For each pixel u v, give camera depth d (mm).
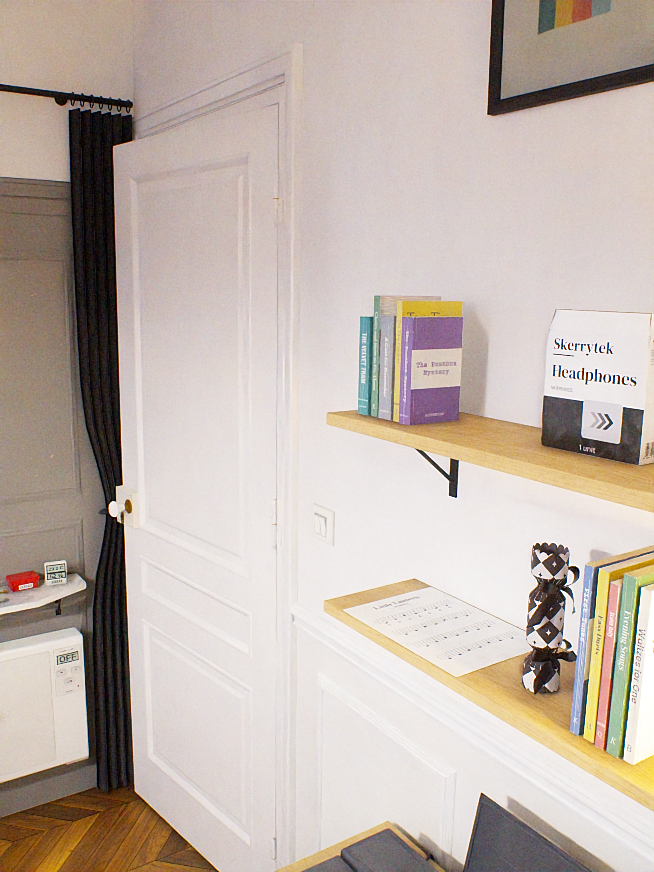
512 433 1223
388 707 1699
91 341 2573
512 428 1267
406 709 1646
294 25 1760
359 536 1731
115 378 2624
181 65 2254
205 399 2221
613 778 949
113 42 2499
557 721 1060
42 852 2542
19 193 2405
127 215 2425
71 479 2655
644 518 1135
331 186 1699
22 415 2531
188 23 2194
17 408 2519
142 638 2668
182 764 2569
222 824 2417
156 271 2340
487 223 1335
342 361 1724
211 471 2239
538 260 1252
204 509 2290
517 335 1303
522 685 1157
